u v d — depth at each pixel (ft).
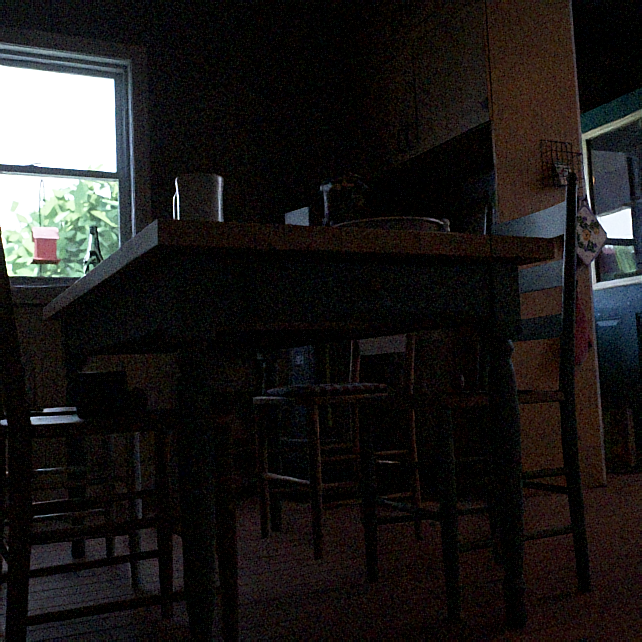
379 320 4.746
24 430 4.113
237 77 13.032
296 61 13.552
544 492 10.191
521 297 10.310
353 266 4.624
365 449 6.374
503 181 10.350
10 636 4.007
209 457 4.195
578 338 10.450
